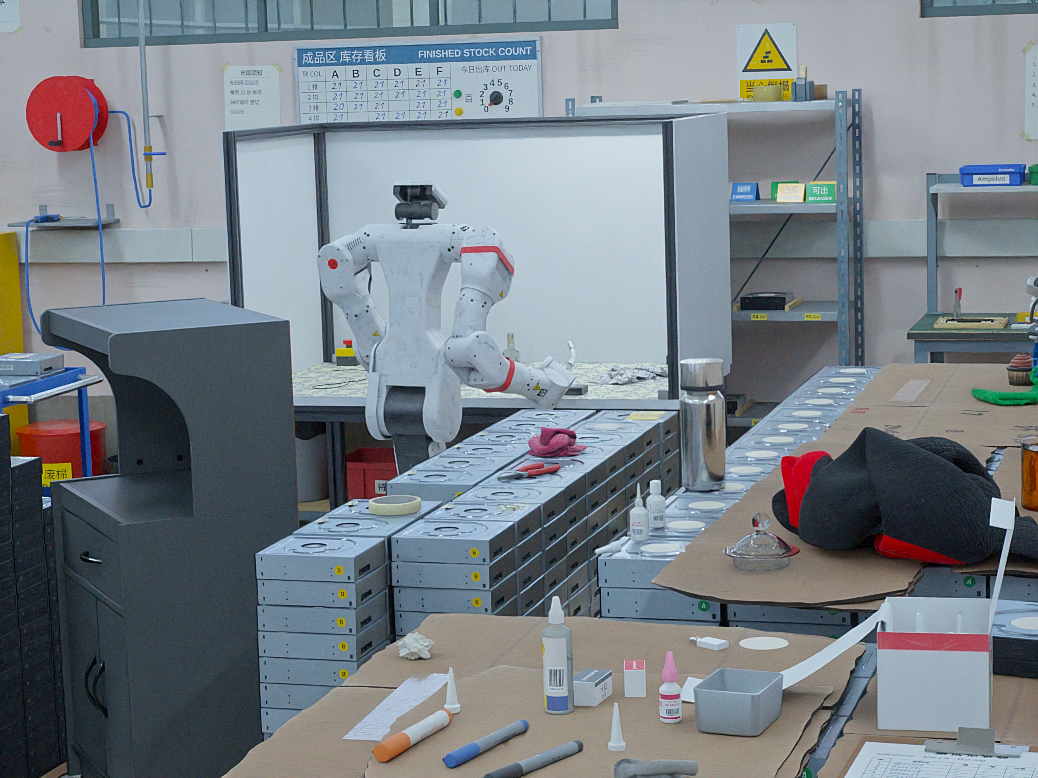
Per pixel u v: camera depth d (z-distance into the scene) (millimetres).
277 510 4800
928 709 2277
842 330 7618
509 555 3818
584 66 7740
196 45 8130
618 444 4577
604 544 4411
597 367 7009
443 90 7881
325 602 3639
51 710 5494
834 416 4320
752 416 7363
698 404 3581
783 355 7687
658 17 7645
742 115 7611
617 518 4509
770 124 7589
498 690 2442
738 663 2535
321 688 3653
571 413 5023
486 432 4787
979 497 2959
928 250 7401
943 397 4456
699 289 6522
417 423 6064
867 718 2332
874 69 7467
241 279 6621
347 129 7204
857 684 2478
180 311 5021
